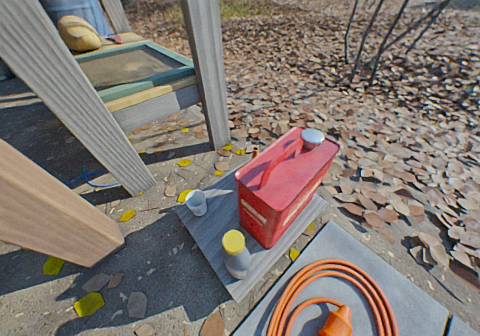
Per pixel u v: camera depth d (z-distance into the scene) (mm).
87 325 369
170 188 598
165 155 716
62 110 347
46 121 925
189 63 563
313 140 325
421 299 373
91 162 703
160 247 471
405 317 354
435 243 450
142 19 4543
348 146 853
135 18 4727
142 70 544
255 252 396
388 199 568
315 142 323
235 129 850
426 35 2094
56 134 842
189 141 773
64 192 345
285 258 443
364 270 412
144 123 506
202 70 493
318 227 494
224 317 369
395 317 355
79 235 360
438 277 416
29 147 781
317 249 447
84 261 408
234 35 2905
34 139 820
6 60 272
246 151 708
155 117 517
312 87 1505
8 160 255
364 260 426
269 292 390
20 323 374
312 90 1560
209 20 432
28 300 401
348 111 1083
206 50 469
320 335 324
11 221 269
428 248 451
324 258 432
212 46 473
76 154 739
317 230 488
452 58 1518
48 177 325
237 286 354
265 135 762
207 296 395
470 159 859
